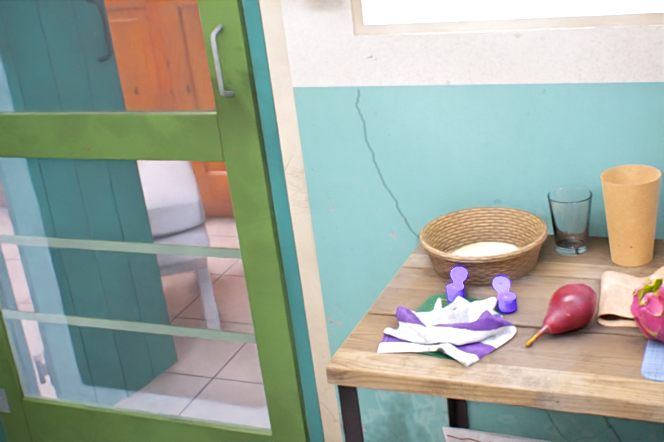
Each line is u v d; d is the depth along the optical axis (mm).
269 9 1827
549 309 1432
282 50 1849
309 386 2135
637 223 1574
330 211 1938
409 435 2074
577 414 1898
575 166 1710
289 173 1947
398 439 2090
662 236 1698
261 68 1881
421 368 1401
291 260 2025
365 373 1416
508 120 1725
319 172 1913
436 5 1734
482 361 1398
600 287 1557
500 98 1715
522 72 1682
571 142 1696
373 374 1411
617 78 1624
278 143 1930
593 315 1421
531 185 1755
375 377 1412
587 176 1708
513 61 1681
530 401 1327
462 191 1811
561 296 1422
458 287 1561
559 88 1668
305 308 2059
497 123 1735
